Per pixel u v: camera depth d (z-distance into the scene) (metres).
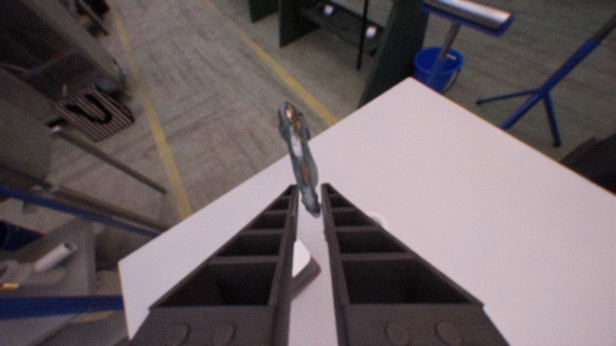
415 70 1.365
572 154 1.092
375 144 0.536
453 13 0.772
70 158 1.803
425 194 0.456
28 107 1.777
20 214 1.588
